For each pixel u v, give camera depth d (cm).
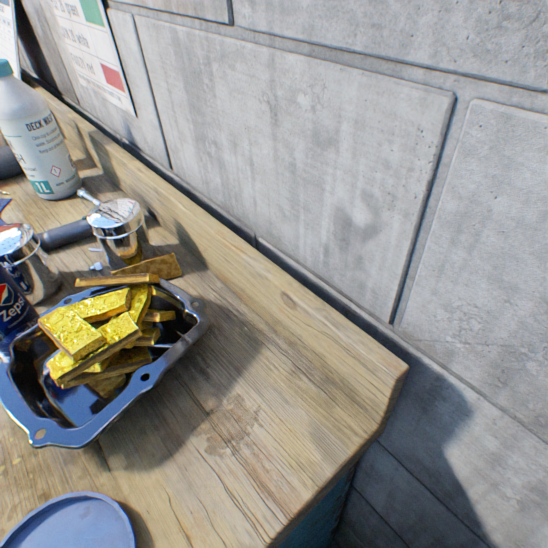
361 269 35.7
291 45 29.7
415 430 42.2
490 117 20.5
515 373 27.5
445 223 26.0
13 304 41.0
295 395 39.2
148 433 36.9
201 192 57.7
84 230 58.7
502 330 26.6
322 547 77.8
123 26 50.1
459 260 26.6
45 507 31.6
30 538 30.6
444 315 30.2
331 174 32.6
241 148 41.9
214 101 41.5
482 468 36.1
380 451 51.8
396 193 28.1
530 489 32.3
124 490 33.2
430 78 22.5
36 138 61.8
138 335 37.9
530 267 22.8
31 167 64.6
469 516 42.0
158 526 31.1
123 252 50.5
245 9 31.1
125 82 58.0
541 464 30.0
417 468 46.0
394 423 45.1
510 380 28.2
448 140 23.5
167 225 59.6
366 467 58.5
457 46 20.2
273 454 34.9
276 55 30.9
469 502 40.7
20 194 72.3
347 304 40.6
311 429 36.5
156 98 52.9
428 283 29.9
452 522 45.7
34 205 69.1
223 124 42.4
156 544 30.2
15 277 46.6
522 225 22.0
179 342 39.2
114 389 38.8
